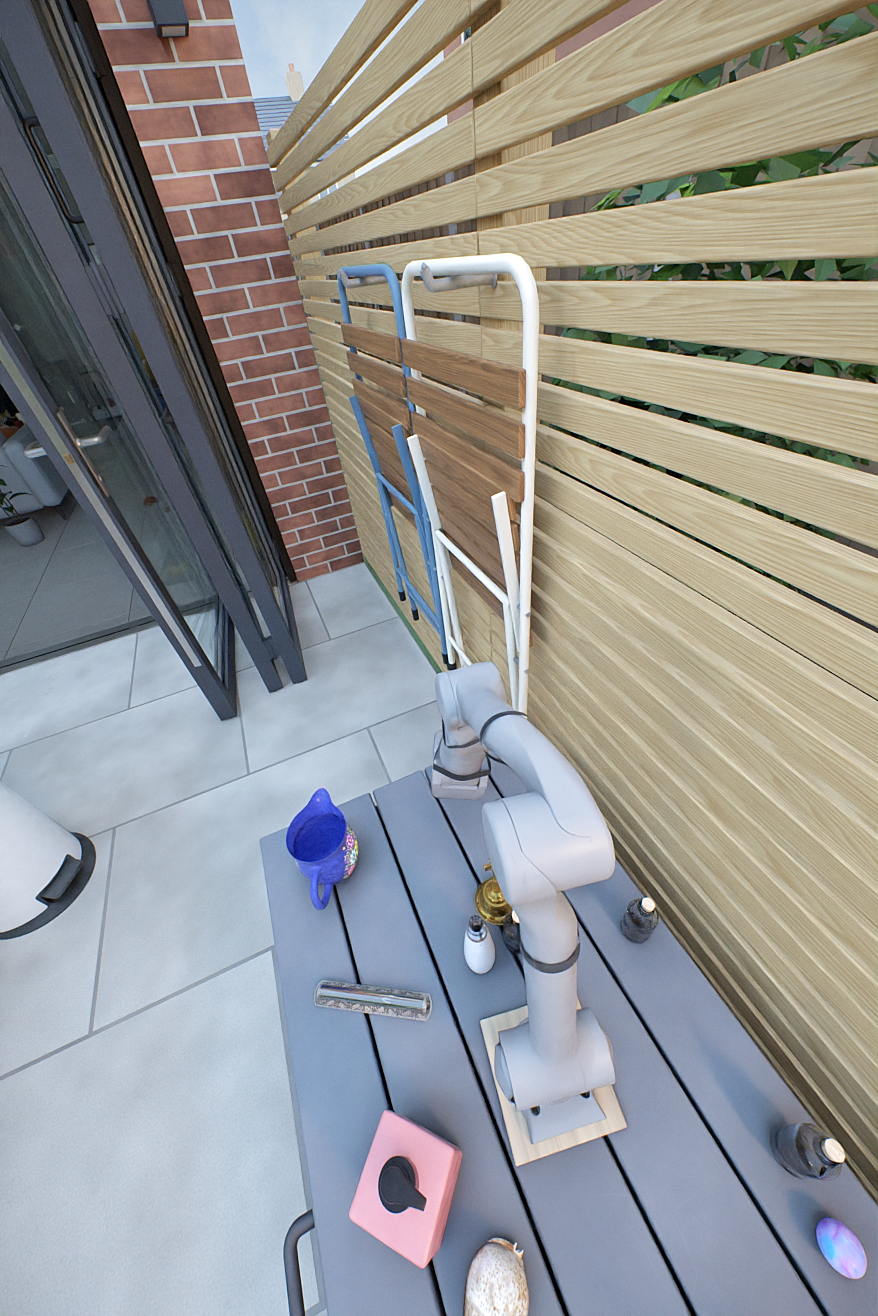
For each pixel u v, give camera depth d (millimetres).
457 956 666
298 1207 874
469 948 588
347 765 1616
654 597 595
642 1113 530
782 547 422
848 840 462
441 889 738
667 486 517
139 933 1276
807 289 340
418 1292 457
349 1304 456
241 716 1855
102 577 2893
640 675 697
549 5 449
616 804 879
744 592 473
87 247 1526
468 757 599
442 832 808
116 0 1297
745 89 333
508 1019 600
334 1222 496
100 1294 824
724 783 594
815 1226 459
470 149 624
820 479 374
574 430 626
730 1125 515
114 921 1308
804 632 430
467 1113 546
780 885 570
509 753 343
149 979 1189
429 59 657
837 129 297
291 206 1520
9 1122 1012
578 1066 455
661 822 764
